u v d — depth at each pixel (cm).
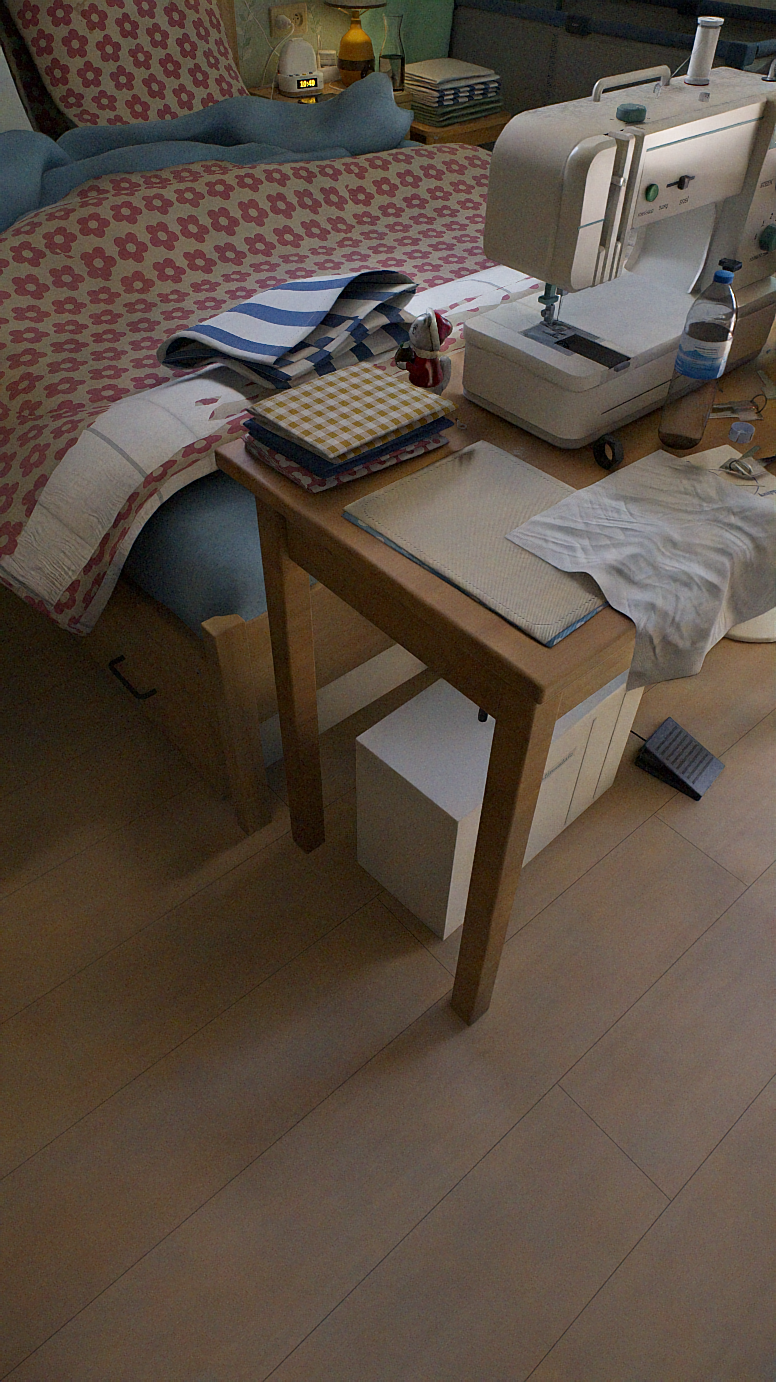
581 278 82.0
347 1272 103.8
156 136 212.3
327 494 87.2
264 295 130.2
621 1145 114.0
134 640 143.5
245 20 272.3
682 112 82.3
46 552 112.8
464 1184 110.6
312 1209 108.4
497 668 72.1
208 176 175.8
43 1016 124.9
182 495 123.1
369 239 181.6
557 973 130.6
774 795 154.7
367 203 190.3
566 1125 115.7
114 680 169.0
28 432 127.3
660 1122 116.1
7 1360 97.5
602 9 335.0
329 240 179.9
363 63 279.1
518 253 83.9
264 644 123.2
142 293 160.4
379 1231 106.8
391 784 120.0
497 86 312.3
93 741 161.2
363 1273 103.8
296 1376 96.9
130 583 132.9
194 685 130.1
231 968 130.4
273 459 88.6
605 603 75.8
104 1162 111.7
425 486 87.7
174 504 121.8
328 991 128.1
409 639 88.8
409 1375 97.1
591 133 76.4
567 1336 99.8
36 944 132.7
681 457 93.2
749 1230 107.5
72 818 149.0
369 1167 111.8
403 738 121.1
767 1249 106.1
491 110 302.5
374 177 193.6
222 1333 99.5
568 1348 99.0
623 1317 101.1
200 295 161.1
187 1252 105.0
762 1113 117.1
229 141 218.1
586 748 132.7
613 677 87.4
